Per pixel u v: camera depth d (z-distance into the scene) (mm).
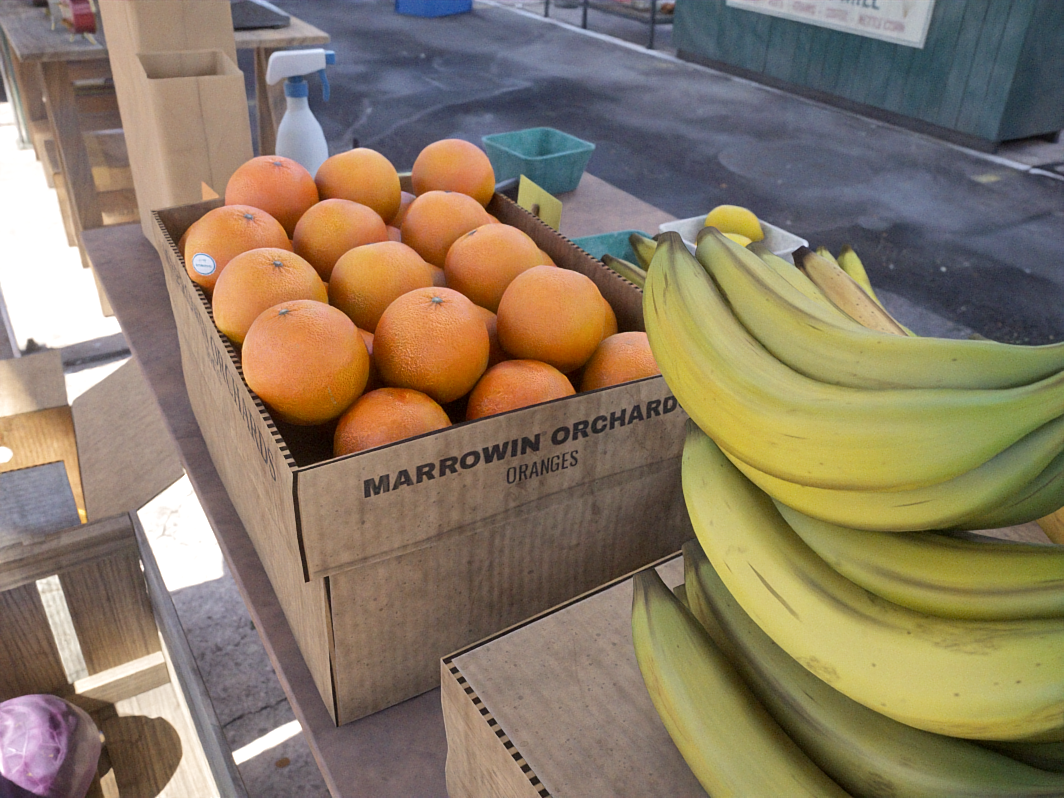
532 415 531
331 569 515
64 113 2493
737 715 374
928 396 297
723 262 397
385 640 571
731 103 5259
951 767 333
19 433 1355
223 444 746
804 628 346
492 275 653
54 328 2608
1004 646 295
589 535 625
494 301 661
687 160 4257
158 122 923
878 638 324
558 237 763
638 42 6812
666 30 7312
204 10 1054
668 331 381
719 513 390
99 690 1115
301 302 537
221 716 1486
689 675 386
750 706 379
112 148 3233
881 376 321
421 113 4808
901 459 294
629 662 483
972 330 2819
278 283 580
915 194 3949
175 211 803
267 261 588
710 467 403
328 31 6725
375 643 567
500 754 443
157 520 1901
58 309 2711
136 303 1105
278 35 2501
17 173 3747
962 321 2871
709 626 424
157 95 910
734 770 363
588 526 619
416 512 525
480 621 608
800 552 366
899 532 352
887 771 346
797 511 384
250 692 1530
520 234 671
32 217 3336
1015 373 297
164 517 1910
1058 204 3904
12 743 931
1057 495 323
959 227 3611
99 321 2655
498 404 559
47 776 929
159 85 906
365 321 621
